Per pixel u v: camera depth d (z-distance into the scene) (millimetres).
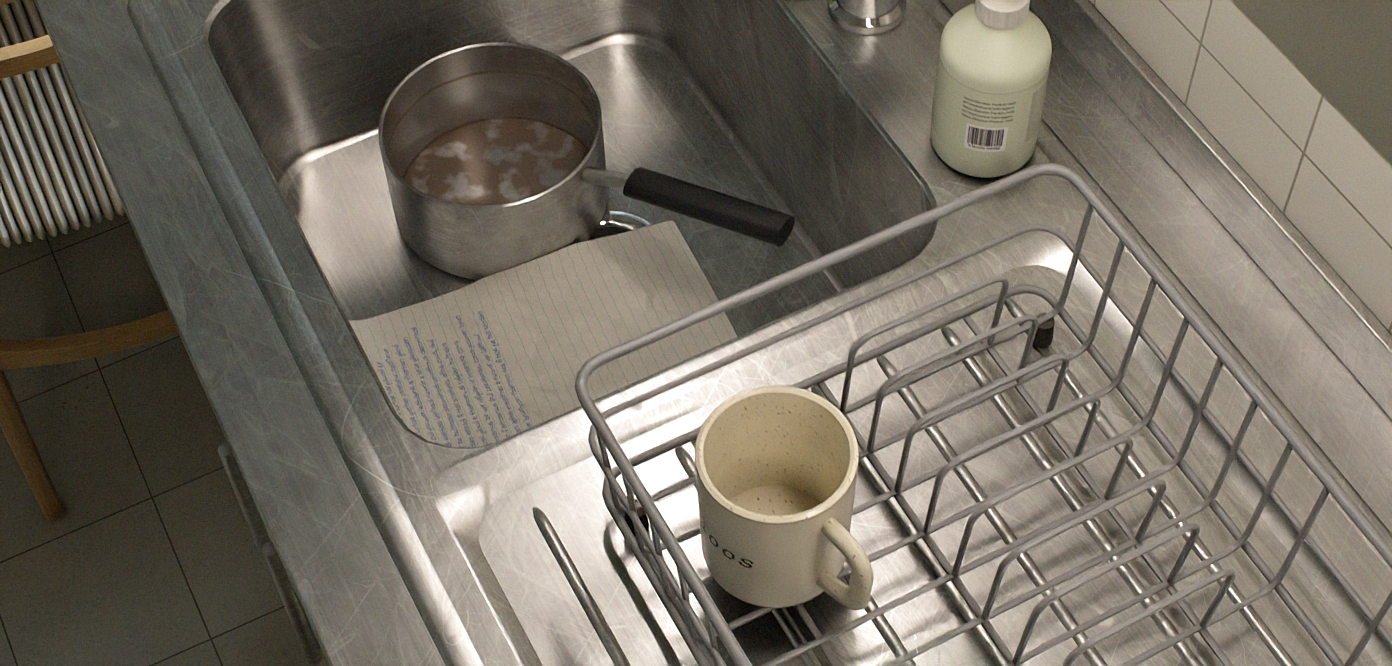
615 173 1353
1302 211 1138
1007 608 1032
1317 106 1083
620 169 1472
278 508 1102
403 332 1384
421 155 1478
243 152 1259
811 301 1394
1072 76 1288
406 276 1415
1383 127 497
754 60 1405
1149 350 1153
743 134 1474
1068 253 1197
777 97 1391
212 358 1165
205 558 2116
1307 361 1148
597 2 1523
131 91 1298
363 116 1488
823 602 1065
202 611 2077
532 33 1512
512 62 1447
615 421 1130
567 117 1471
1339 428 1120
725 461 1032
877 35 1310
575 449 1122
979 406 1139
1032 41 1160
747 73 1425
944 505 1099
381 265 1422
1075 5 1268
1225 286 1182
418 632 1054
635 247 1422
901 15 1313
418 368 1366
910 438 1024
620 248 1420
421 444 1123
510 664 1039
